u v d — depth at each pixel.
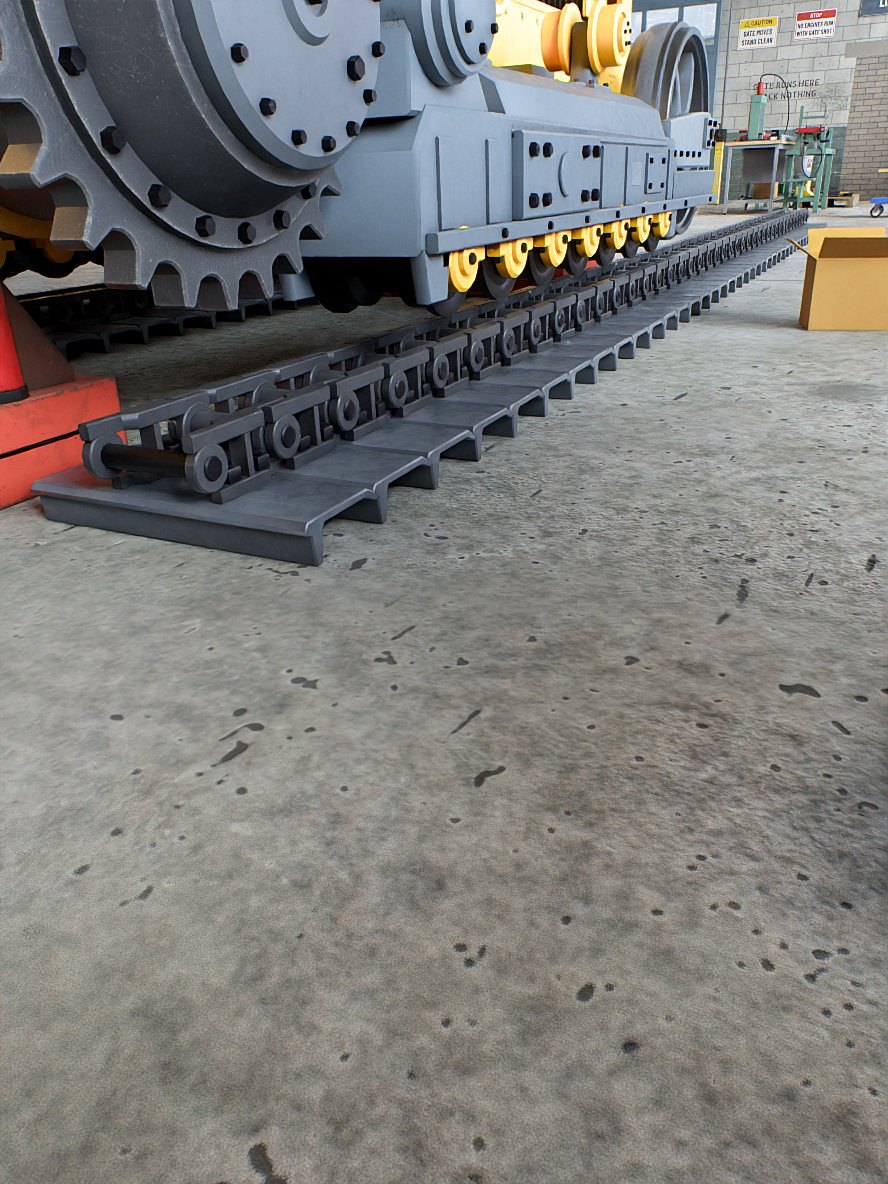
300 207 1.592
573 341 2.745
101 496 1.522
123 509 1.525
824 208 12.553
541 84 2.294
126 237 1.290
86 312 3.447
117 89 1.165
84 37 1.125
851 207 12.792
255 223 1.488
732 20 14.940
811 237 3.371
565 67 2.856
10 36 1.075
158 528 1.510
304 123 1.309
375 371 1.795
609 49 2.770
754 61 15.032
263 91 1.220
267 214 1.511
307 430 1.653
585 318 2.946
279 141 1.271
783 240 6.311
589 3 3.715
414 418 1.920
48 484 1.578
